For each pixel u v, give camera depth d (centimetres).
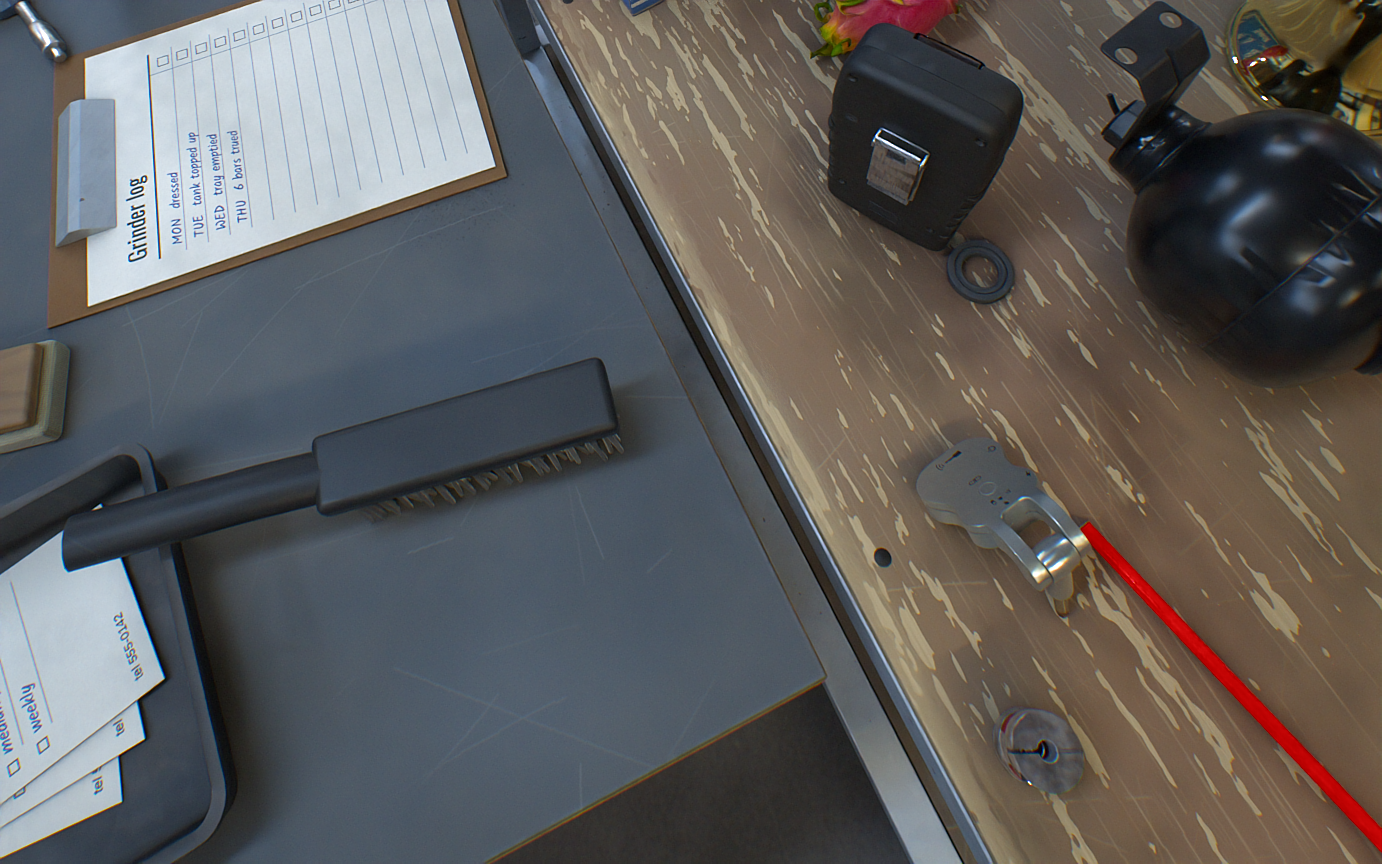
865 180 57.6
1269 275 45.6
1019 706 47.0
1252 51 62.9
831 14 68.4
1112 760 45.4
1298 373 46.1
